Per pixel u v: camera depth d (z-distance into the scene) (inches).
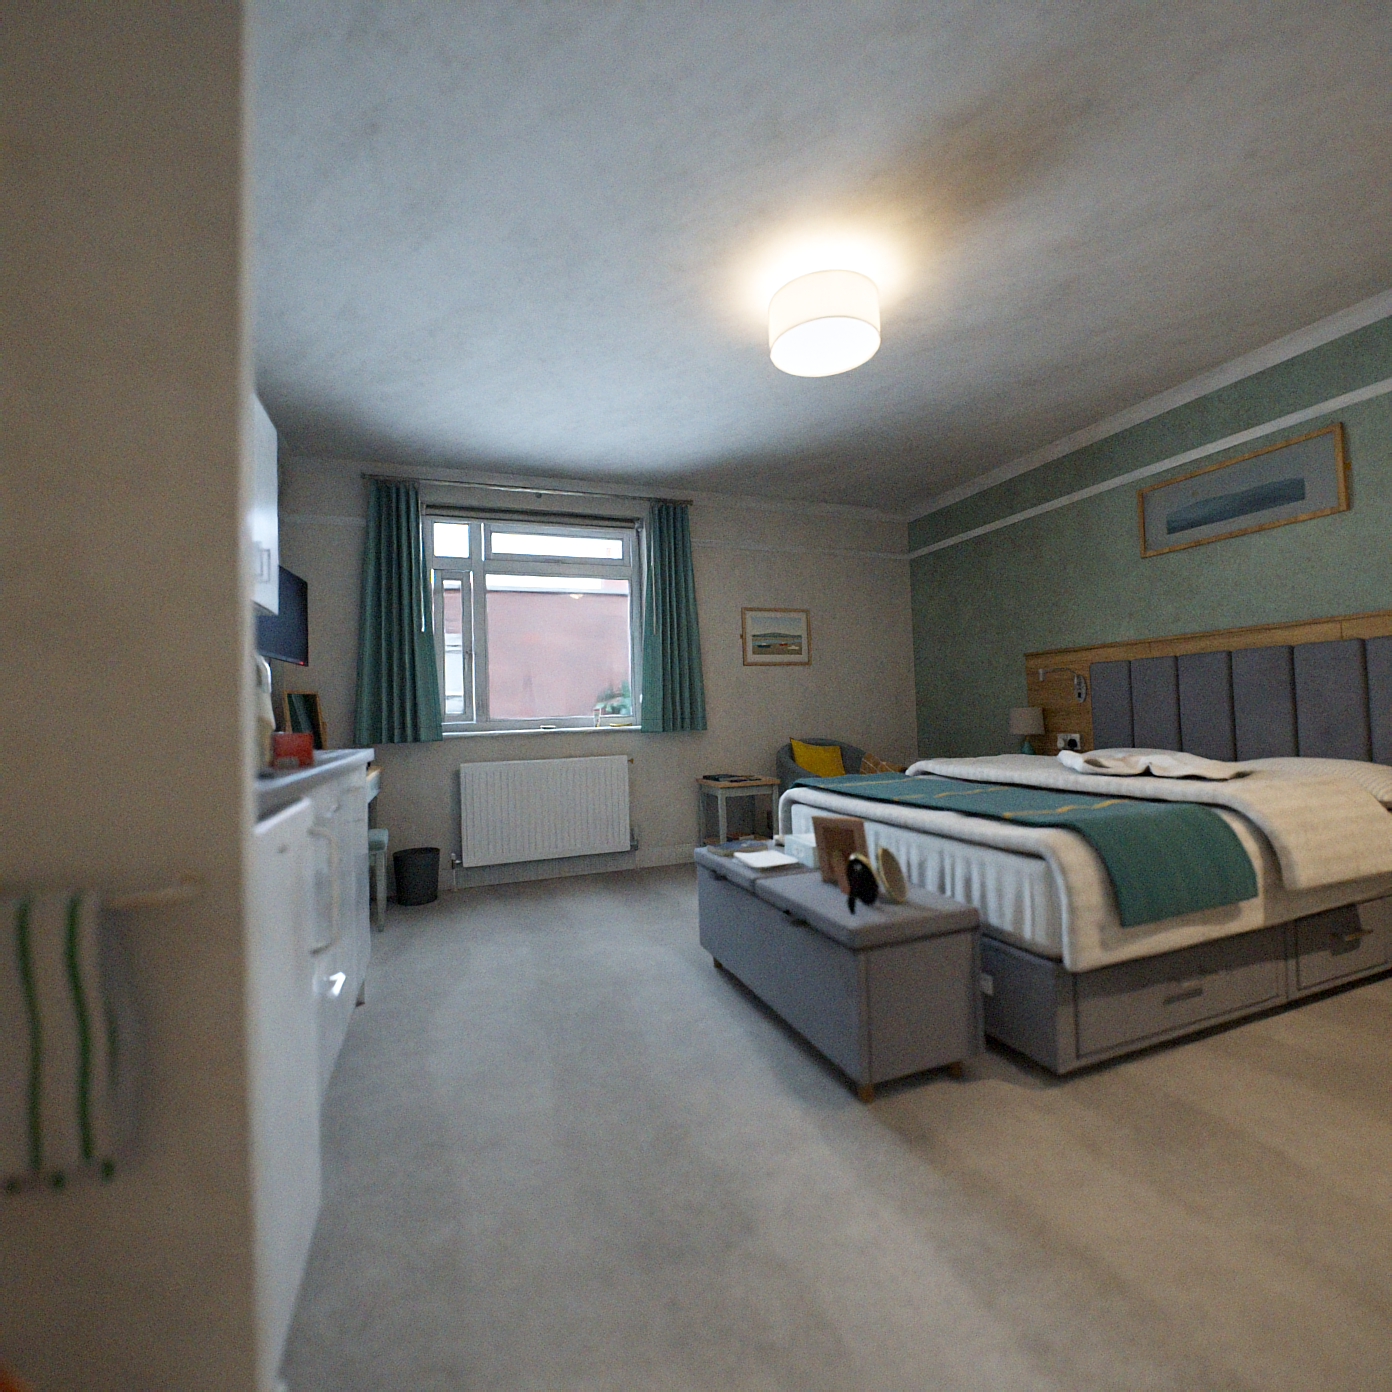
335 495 148.77
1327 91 63.25
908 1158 56.38
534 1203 52.51
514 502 162.51
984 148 69.68
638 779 170.51
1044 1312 41.25
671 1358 39.21
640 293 92.65
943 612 189.48
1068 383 122.56
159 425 31.74
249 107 34.66
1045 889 65.54
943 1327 40.56
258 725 51.46
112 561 30.88
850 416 134.17
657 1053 75.72
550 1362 39.16
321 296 90.53
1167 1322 40.09
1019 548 163.70
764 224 80.08
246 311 34.07
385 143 66.68
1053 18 56.13
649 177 72.39
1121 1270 44.08
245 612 33.30
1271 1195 50.07
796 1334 40.50
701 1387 37.39
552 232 80.23
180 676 31.64
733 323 100.63
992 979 72.30
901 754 199.04
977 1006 67.34
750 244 83.50
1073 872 62.56
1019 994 68.83
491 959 107.33
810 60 59.54
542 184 72.82
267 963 38.62
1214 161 71.79
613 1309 42.69
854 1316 41.59
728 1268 45.67
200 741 31.82
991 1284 43.51
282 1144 40.54
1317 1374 36.32
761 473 164.96
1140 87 62.78
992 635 172.51
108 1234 29.70
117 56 31.64
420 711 146.96
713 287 91.86
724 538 181.73
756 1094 66.85
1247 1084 64.86
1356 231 83.05
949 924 66.32
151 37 32.16
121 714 30.77
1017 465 162.21
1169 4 55.00
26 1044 27.24
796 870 86.52
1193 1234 46.78
